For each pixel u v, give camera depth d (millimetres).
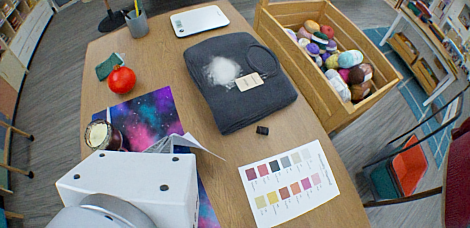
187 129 493
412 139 867
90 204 81
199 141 477
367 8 2477
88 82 574
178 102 534
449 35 1448
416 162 829
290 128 496
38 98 1427
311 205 389
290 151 462
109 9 1847
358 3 2523
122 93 514
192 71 522
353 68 763
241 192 414
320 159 449
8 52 1156
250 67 521
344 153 1205
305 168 438
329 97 627
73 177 106
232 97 467
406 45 1502
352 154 1198
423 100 1467
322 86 647
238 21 729
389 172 795
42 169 1054
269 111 494
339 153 1207
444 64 973
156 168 138
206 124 501
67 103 1398
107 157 148
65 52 1778
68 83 1519
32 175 986
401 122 1324
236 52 553
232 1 2161
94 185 103
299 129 495
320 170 434
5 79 1110
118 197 96
